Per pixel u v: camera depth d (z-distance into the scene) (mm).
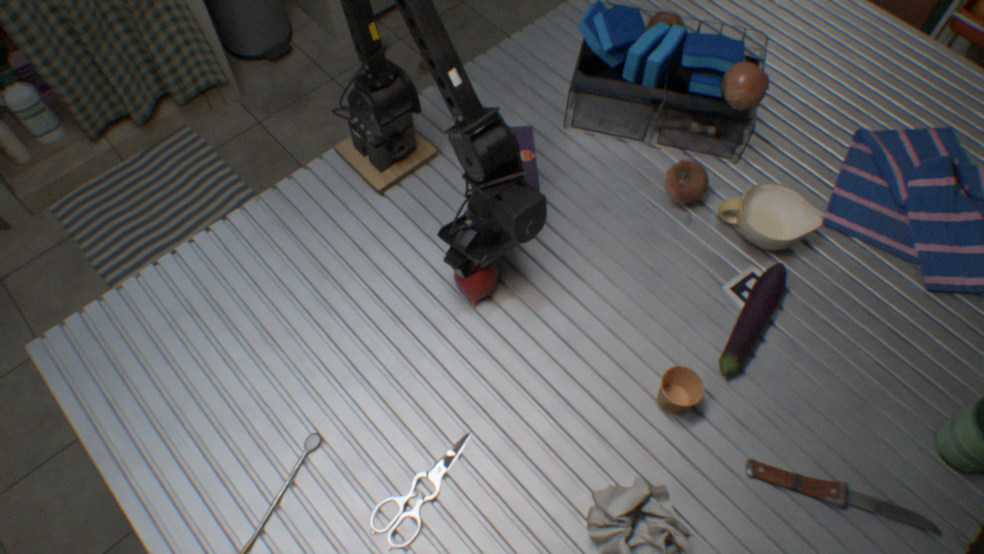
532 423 1020
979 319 1106
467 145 897
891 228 1190
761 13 1473
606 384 1063
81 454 1716
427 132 1301
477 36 2473
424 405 1033
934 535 939
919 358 1072
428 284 1137
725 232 1189
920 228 1181
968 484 975
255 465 988
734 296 1126
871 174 1249
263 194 1228
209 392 1043
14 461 1705
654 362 1068
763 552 929
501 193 946
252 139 2231
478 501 963
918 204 1188
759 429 1015
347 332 1107
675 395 1035
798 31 1454
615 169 1258
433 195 1242
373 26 1014
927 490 969
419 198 1224
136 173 2157
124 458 991
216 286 1135
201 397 1039
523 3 2563
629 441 1006
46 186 2049
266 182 2144
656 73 1162
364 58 1029
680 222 1200
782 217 1192
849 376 1057
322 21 2449
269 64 2402
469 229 1012
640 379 1054
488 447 1002
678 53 1202
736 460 992
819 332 1094
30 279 1969
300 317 1106
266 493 980
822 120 1320
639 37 1205
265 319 1104
